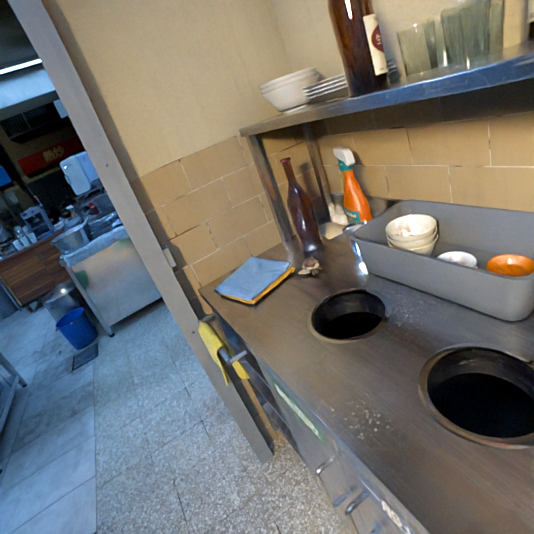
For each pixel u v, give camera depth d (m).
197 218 0.984
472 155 0.641
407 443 0.388
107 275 2.650
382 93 0.467
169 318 2.720
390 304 0.638
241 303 0.851
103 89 0.779
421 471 0.352
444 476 0.339
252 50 0.930
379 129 0.829
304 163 1.110
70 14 0.704
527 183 0.571
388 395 0.461
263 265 0.965
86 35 0.729
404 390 0.458
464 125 0.624
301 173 1.114
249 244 1.087
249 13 0.896
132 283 2.765
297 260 0.954
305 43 0.888
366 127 0.864
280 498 1.140
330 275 0.818
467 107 0.600
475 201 0.686
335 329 0.857
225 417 1.588
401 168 0.831
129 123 0.829
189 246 0.993
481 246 0.674
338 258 0.879
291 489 1.157
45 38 0.645
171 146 0.896
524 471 0.316
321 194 1.140
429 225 0.713
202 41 0.858
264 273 0.916
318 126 1.038
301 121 0.677
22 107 4.134
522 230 0.583
